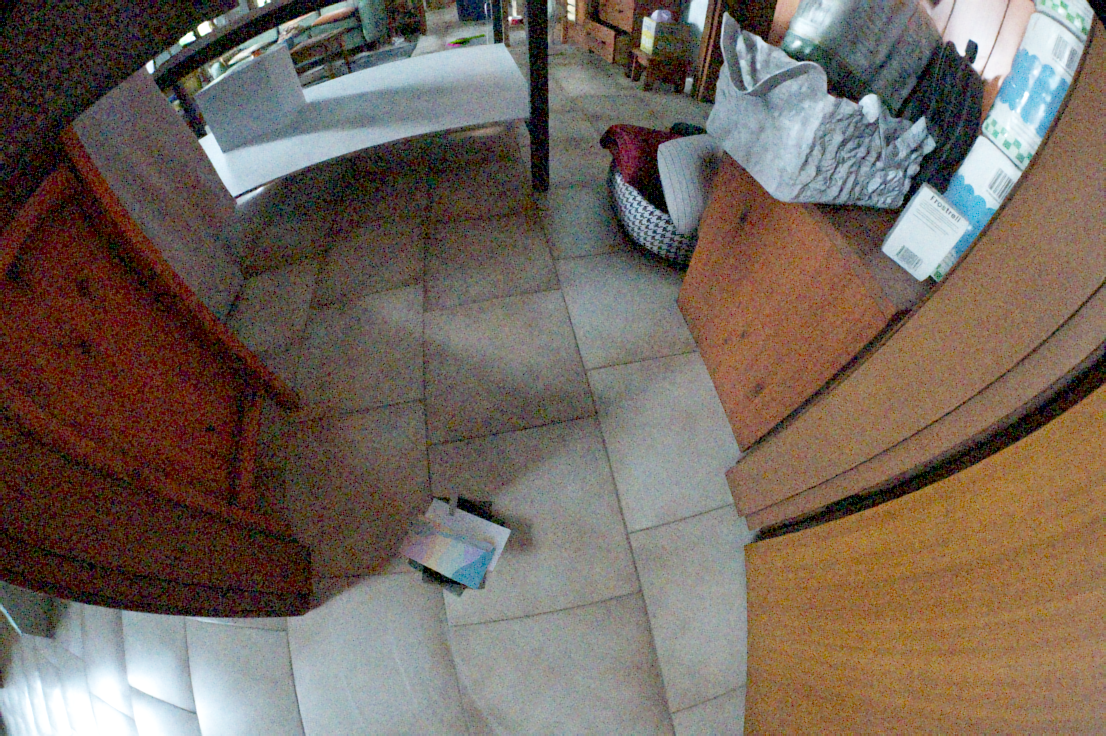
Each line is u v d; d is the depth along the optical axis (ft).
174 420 1.274
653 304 2.774
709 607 1.783
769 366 1.786
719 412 2.348
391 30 8.412
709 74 4.587
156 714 1.081
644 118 4.521
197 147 1.670
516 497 2.104
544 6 1.884
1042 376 0.382
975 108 0.689
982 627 0.406
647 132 2.636
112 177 0.960
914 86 0.904
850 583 1.004
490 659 1.672
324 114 3.393
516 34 7.931
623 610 1.799
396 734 1.422
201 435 1.464
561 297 2.802
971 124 0.756
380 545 1.951
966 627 0.459
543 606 1.816
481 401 2.393
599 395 2.413
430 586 1.854
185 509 1.094
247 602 1.256
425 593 1.834
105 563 0.554
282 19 1.390
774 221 1.489
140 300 1.069
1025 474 0.399
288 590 1.565
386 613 1.766
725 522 2.010
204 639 1.517
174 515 0.955
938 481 0.700
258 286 2.992
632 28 4.628
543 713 1.529
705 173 2.206
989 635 0.372
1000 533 0.444
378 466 2.180
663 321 2.697
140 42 0.412
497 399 2.399
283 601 1.529
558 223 3.234
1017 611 0.315
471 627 1.754
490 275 2.920
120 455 0.821
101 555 0.548
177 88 3.040
